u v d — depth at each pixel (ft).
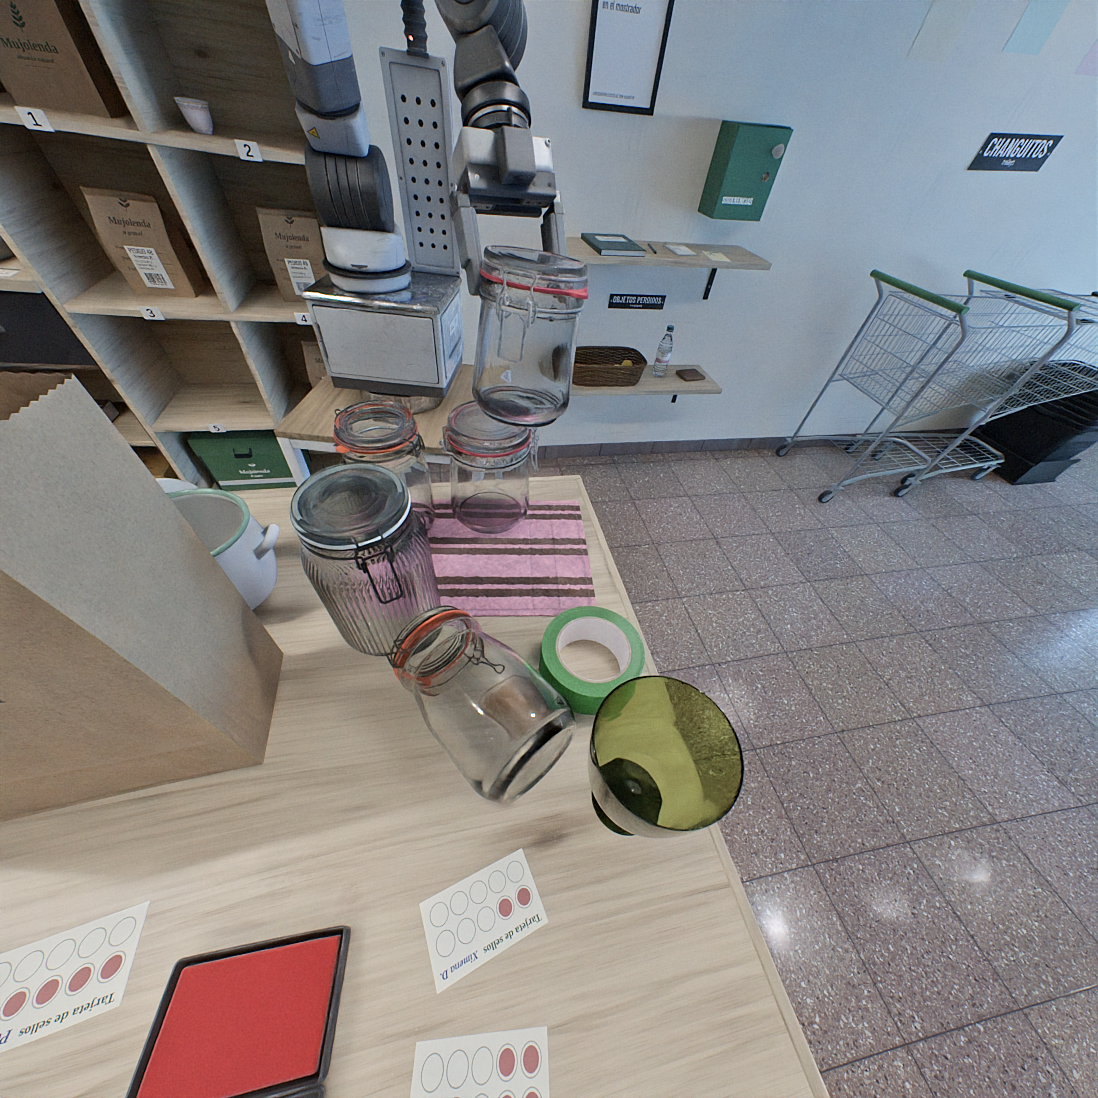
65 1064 0.953
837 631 5.808
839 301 6.833
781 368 7.514
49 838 1.194
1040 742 4.997
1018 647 5.889
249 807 1.265
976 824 4.346
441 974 1.066
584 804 1.346
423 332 2.753
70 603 0.762
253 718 1.319
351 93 2.121
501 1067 0.982
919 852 4.128
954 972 3.597
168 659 0.982
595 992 1.070
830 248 6.227
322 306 2.689
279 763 1.349
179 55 3.964
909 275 6.769
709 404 7.770
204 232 4.095
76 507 0.817
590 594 1.900
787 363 7.464
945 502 8.048
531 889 1.190
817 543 6.977
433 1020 1.019
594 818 1.322
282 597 1.762
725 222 5.713
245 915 1.112
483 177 1.399
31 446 0.750
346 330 2.774
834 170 5.563
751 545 6.811
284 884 1.157
